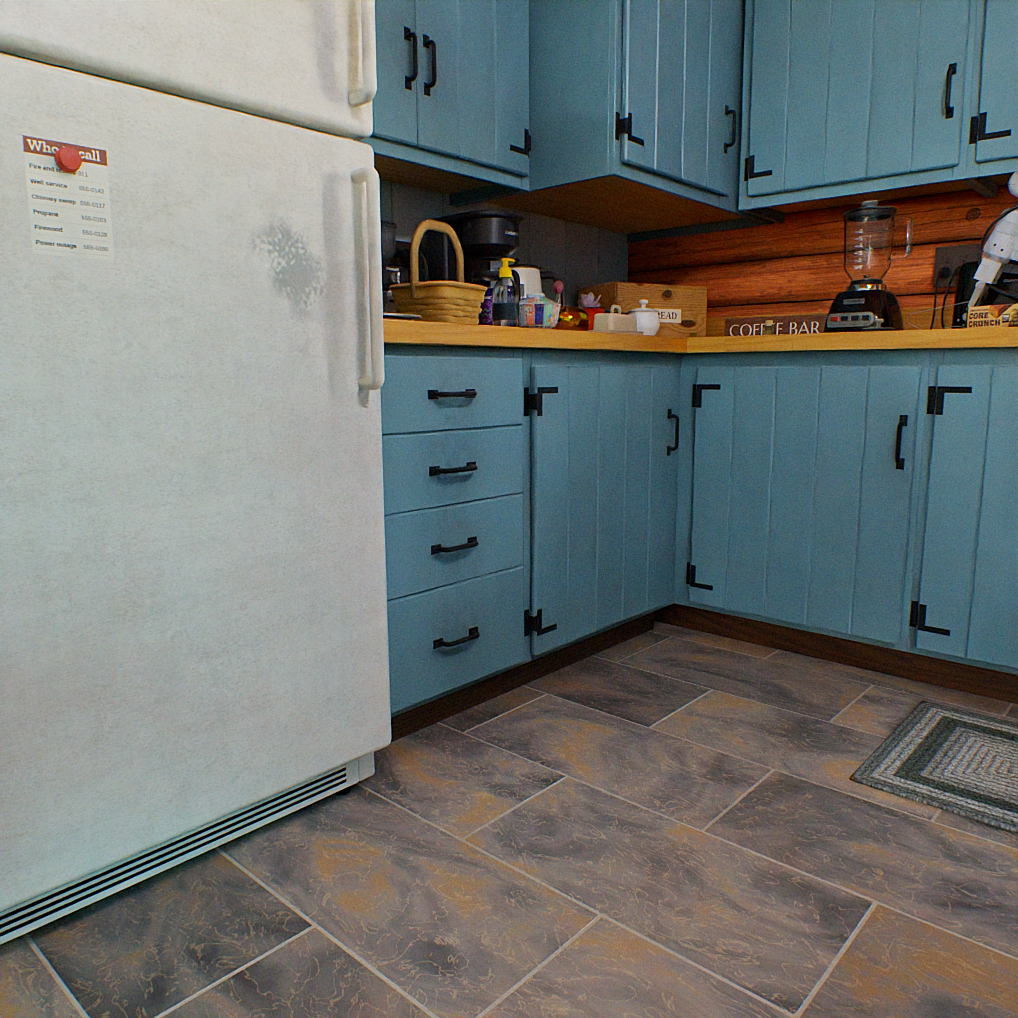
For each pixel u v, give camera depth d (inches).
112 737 44.31
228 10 44.63
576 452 79.99
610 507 85.44
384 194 88.97
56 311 39.89
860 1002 40.76
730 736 71.41
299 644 52.91
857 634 83.83
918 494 78.85
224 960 44.00
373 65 49.77
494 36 81.23
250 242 47.23
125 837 45.44
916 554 79.68
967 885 50.09
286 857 53.61
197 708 47.95
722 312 116.03
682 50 86.46
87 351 41.19
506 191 89.97
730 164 98.36
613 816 58.55
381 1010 40.51
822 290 105.85
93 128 40.18
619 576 88.18
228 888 50.30
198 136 44.21
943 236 95.64
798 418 85.16
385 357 61.03
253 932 46.28
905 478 78.70
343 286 52.42
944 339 73.94
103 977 42.64
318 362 51.64
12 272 38.24
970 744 68.78
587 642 91.25
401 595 64.82
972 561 75.60
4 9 36.70
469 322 70.12
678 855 53.70
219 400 46.89
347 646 55.90
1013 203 89.95
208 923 47.03
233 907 48.48
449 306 67.37
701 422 92.89
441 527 67.31
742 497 90.64
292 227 49.18
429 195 93.76
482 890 50.14
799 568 87.19
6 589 39.56
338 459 53.63
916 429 77.98
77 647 42.41
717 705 78.14
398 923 47.09
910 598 80.62
